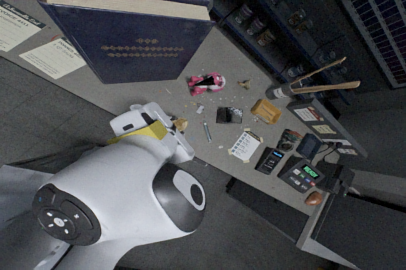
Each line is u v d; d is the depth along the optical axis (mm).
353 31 1463
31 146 1049
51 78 400
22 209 411
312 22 1486
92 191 103
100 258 159
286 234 952
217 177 1658
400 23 1254
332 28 1455
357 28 1403
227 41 633
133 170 137
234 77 646
